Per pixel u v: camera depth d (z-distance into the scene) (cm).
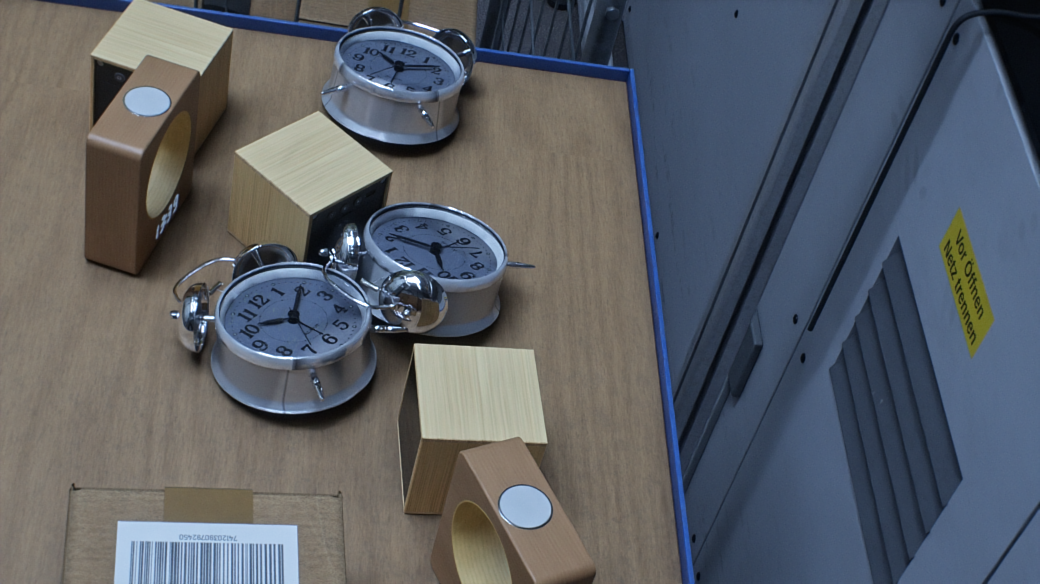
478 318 121.1
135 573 92.0
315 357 110.9
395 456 114.2
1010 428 134.4
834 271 179.4
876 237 168.4
